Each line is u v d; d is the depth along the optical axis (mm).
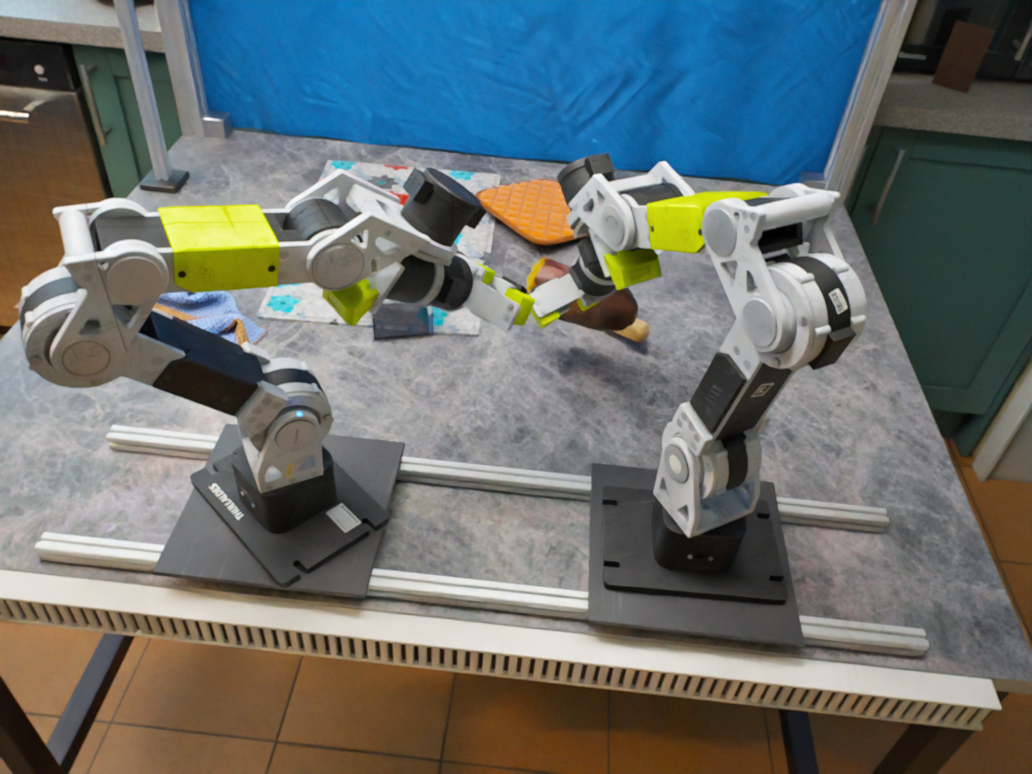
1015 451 2062
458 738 1533
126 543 828
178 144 1495
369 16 1399
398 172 1466
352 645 813
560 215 1363
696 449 743
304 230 671
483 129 1514
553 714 1581
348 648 812
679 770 1518
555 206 1387
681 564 826
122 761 1461
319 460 802
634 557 840
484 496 932
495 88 1464
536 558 874
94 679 1342
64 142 1785
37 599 801
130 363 655
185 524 843
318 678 1601
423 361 1097
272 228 668
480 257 1283
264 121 1549
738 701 816
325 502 852
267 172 1442
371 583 813
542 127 1508
